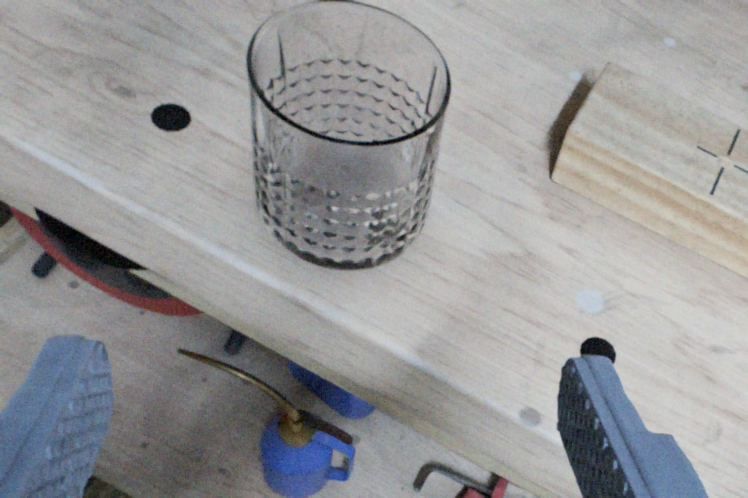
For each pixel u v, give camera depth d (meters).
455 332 0.424
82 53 0.444
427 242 0.444
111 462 0.990
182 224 0.413
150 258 0.442
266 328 0.446
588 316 0.448
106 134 0.425
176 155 0.430
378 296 0.422
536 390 0.420
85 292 1.074
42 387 0.181
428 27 0.514
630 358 0.442
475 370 0.417
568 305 0.448
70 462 0.181
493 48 0.519
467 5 0.531
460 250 0.447
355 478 1.052
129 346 1.057
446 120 0.484
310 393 1.088
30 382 0.183
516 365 0.424
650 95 0.478
